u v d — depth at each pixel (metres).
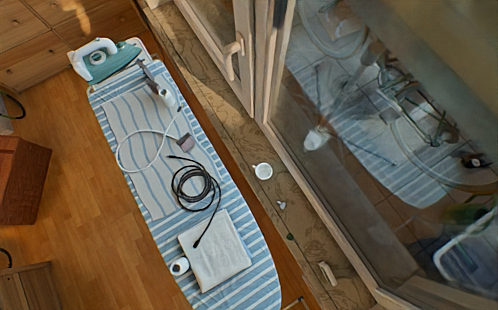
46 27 1.764
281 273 1.675
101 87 1.100
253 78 0.753
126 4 1.932
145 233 1.758
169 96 1.006
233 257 0.878
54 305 1.560
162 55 2.178
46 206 1.820
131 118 1.055
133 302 1.636
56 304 1.576
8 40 1.704
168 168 0.991
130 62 1.146
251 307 0.850
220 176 0.979
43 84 2.110
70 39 1.924
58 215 1.801
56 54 1.963
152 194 0.963
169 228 0.927
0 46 1.708
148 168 0.992
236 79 0.996
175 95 1.083
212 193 0.962
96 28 1.962
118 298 1.644
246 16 0.529
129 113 1.061
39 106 2.052
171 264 0.829
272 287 0.866
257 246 0.905
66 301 1.643
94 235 1.759
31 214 1.756
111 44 1.042
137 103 1.074
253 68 0.705
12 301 1.346
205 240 0.895
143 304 1.632
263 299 0.856
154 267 1.695
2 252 1.707
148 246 1.734
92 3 1.795
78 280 1.678
